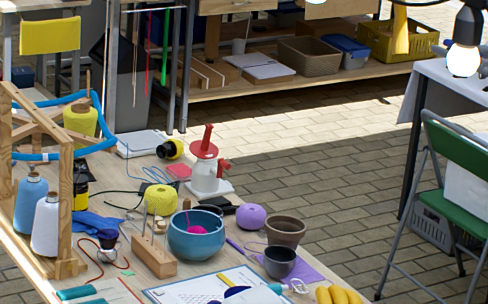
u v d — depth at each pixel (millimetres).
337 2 5923
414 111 4796
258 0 5625
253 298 2304
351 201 5137
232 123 5885
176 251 2946
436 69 4633
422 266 4620
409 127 6054
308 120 6018
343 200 5140
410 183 4921
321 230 4843
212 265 2958
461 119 6240
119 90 5509
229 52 6404
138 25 6306
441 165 5613
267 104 6185
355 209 5063
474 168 3961
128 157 3535
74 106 3469
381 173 5459
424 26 6684
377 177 5409
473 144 3890
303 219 4927
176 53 5488
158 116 5884
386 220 4987
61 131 2744
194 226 2984
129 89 5537
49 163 3453
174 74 5530
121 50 5519
